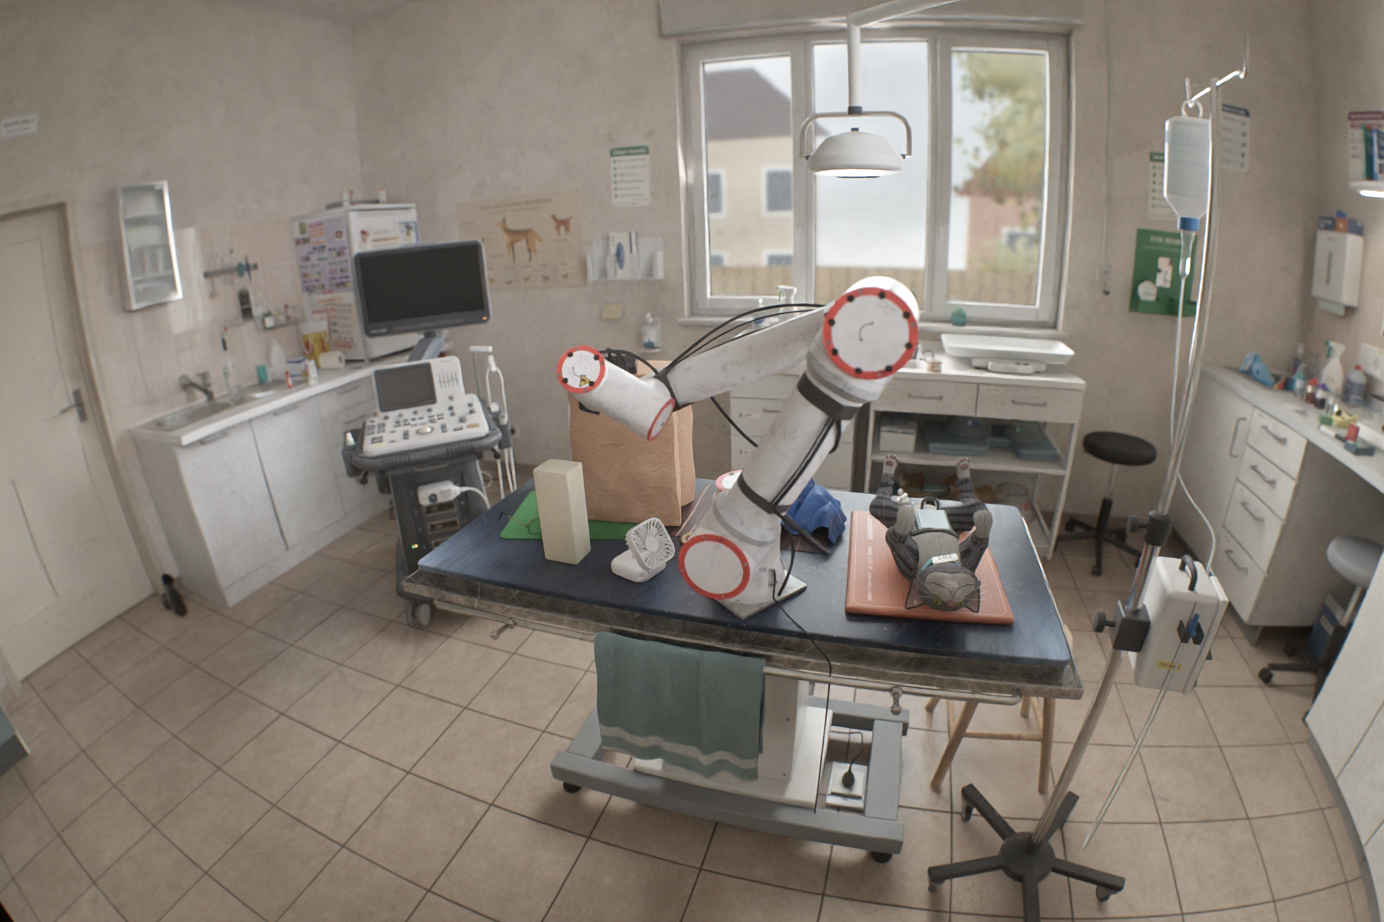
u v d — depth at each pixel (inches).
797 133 102.66
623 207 114.41
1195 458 91.22
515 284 127.46
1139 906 39.62
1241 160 76.69
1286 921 30.74
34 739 52.19
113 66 65.59
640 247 116.27
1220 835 43.69
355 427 117.80
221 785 55.13
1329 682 46.87
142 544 87.72
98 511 81.10
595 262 120.18
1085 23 78.12
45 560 69.84
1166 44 74.40
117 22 62.61
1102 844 47.26
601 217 116.45
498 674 77.86
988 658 35.96
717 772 43.43
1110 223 89.08
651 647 40.74
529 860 51.46
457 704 72.18
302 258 114.67
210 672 73.90
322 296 116.33
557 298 125.70
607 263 116.48
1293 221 76.38
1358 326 65.62
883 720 62.81
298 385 103.14
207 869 44.00
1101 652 74.64
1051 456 92.44
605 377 37.08
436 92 116.58
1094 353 97.49
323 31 108.82
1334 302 69.57
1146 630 33.71
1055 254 97.13
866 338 28.17
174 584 85.22
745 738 40.70
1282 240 78.42
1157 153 82.04
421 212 128.19
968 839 51.13
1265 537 66.97
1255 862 38.92
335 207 117.32
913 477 108.60
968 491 46.65
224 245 98.25
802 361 36.69
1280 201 76.23
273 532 99.33
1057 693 34.22
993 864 44.50
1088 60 80.43
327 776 59.21
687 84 105.65
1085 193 88.79
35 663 65.52
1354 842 33.78
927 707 68.46
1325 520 60.30
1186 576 32.44
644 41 101.34
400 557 95.78
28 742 51.10
